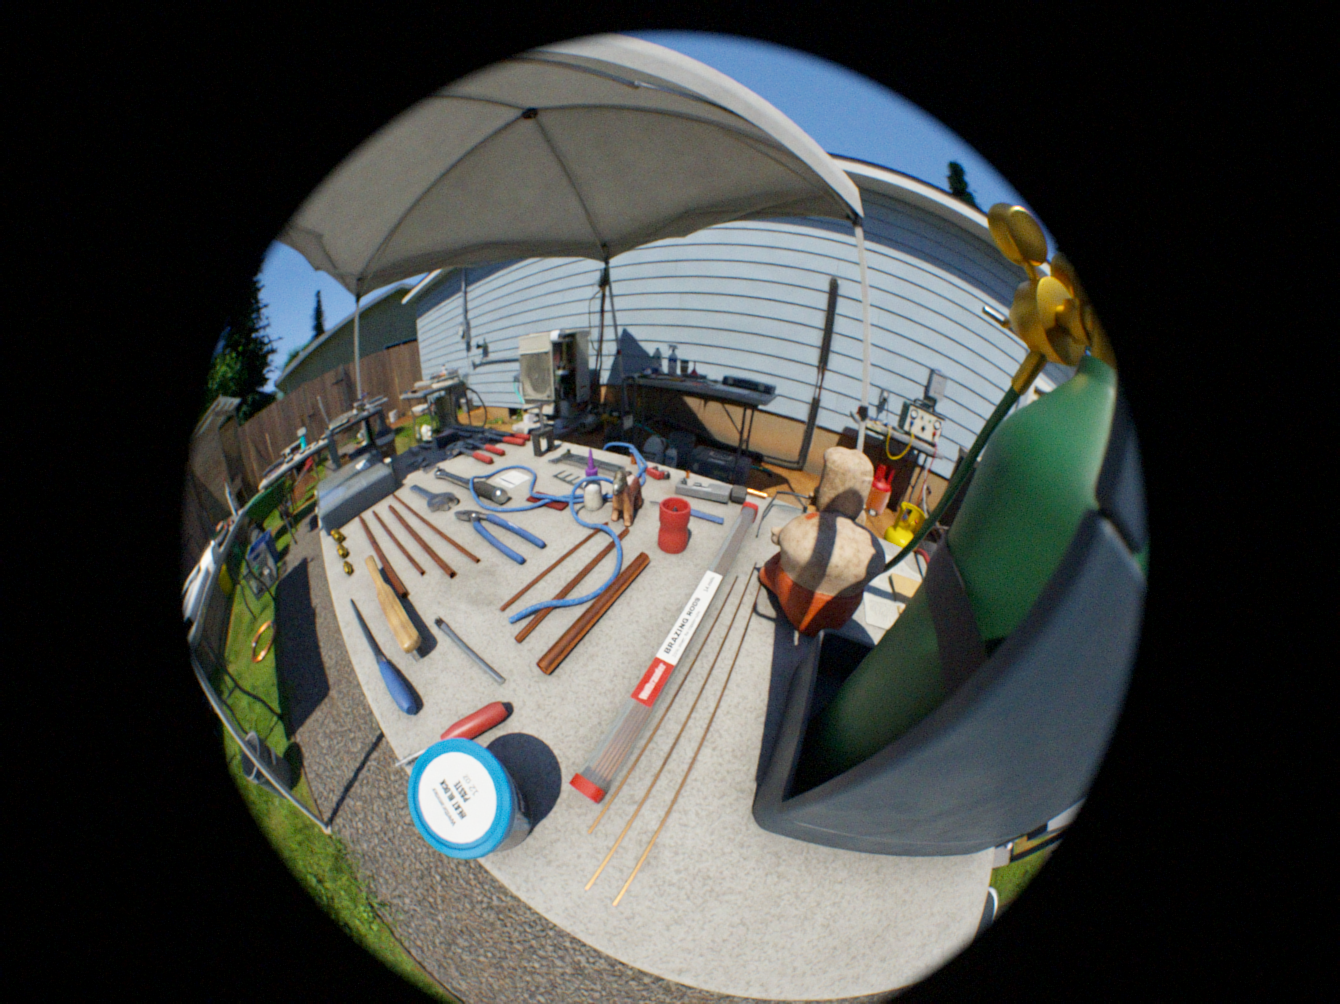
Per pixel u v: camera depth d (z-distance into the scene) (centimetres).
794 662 32.6
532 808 18.6
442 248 122.0
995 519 7.1
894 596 40.9
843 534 29.3
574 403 319.9
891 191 81.5
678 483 62.6
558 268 273.3
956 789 5.6
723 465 228.2
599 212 150.5
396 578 36.2
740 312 229.0
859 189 101.0
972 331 120.3
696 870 15.5
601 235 186.6
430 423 423.0
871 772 7.8
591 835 17.6
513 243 156.6
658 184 105.2
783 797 15.3
